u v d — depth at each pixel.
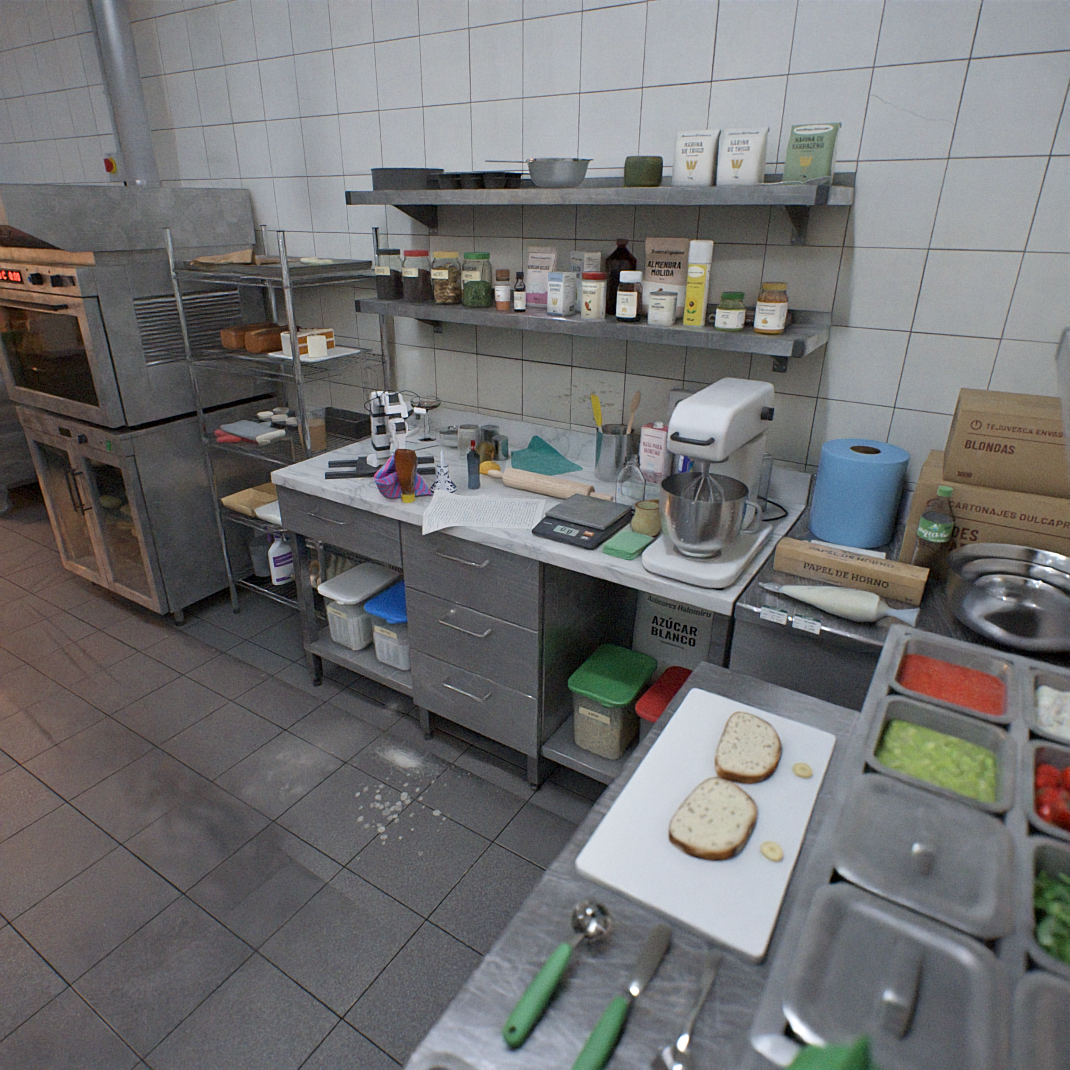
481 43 2.232
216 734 2.534
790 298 1.997
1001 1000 0.609
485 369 2.649
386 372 2.855
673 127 2.012
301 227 2.907
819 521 1.934
